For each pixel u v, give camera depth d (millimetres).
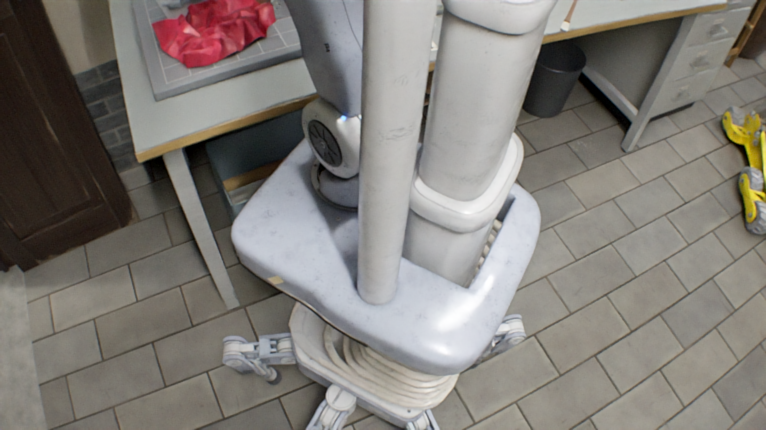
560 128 2069
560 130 2063
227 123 938
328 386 1221
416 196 634
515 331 1288
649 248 1765
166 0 1118
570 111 2134
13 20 973
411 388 1023
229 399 1391
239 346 1225
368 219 540
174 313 1522
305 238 739
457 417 1406
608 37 1979
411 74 384
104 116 1595
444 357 664
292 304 1570
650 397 1454
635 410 1431
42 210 1417
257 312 1546
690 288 1681
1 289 1498
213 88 982
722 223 1860
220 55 985
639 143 2062
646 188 1924
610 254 1741
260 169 1768
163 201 1749
